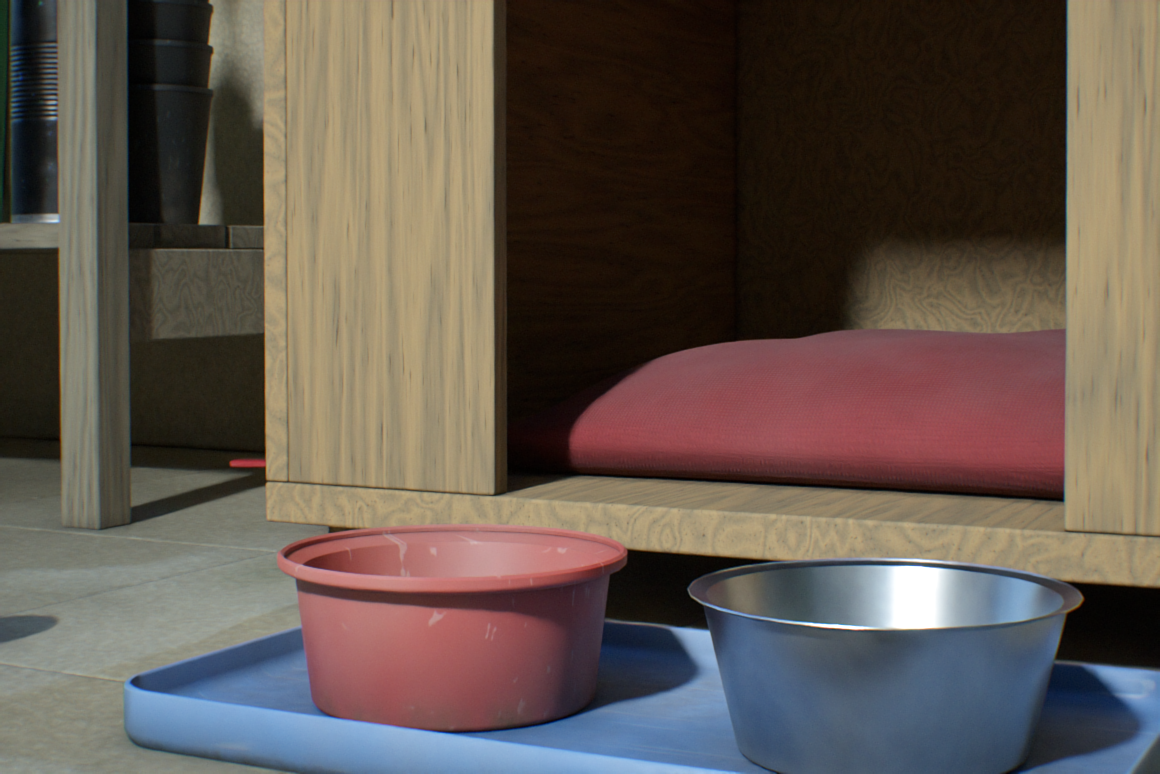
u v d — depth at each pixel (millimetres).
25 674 990
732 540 1031
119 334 1550
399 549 971
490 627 833
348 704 852
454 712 836
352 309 1143
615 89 1586
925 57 1740
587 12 1536
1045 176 1691
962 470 1081
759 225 1822
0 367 2375
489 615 832
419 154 1117
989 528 965
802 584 876
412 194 1120
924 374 1143
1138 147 923
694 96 1737
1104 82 930
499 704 840
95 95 1520
